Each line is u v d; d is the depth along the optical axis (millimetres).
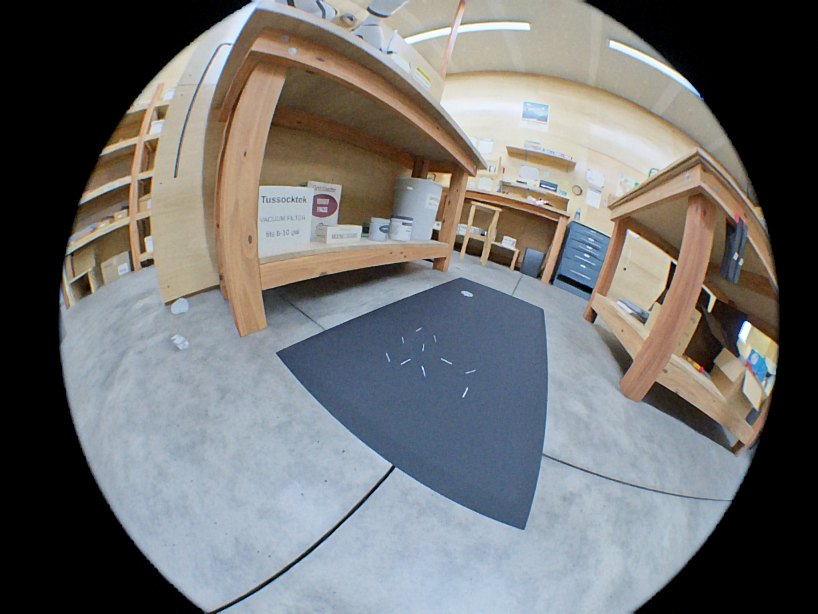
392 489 216
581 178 1750
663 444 229
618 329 651
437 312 728
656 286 1543
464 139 716
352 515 170
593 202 1791
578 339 805
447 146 724
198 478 108
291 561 85
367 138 790
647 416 348
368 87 298
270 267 415
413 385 396
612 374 565
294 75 206
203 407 208
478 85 1748
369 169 1020
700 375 228
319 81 273
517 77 1353
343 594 67
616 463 233
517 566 108
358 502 189
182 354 271
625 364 663
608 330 1098
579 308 1439
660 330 343
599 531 115
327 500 179
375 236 788
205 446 157
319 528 140
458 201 1135
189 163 239
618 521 114
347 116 557
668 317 310
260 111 177
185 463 110
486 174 2481
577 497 191
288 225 493
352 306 673
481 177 2539
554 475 240
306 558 97
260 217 405
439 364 470
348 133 689
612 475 210
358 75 249
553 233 2234
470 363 493
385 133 762
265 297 612
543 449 293
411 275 1142
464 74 1708
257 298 413
